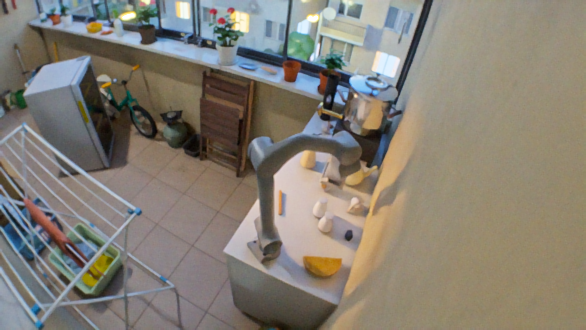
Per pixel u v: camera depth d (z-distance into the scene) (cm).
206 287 157.2
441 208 33.2
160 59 213.9
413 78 110.5
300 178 119.1
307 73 171.0
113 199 194.7
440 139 44.6
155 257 166.6
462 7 52.0
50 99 157.2
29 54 275.5
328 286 84.9
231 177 225.2
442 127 45.7
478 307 16.4
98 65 260.7
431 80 69.1
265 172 59.5
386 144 134.6
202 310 146.2
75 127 179.6
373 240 72.1
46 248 154.1
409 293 31.5
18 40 251.8
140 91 253.3
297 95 179.9
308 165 121.5
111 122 261.7
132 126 259.9
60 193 190.1
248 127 207.2
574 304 7.8
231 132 201.8
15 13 231.7
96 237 157.0
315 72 173.3
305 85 160.8
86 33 210.9
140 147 239.5
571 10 13.0
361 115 113.1
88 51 254.1
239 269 99.2
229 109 191.6
